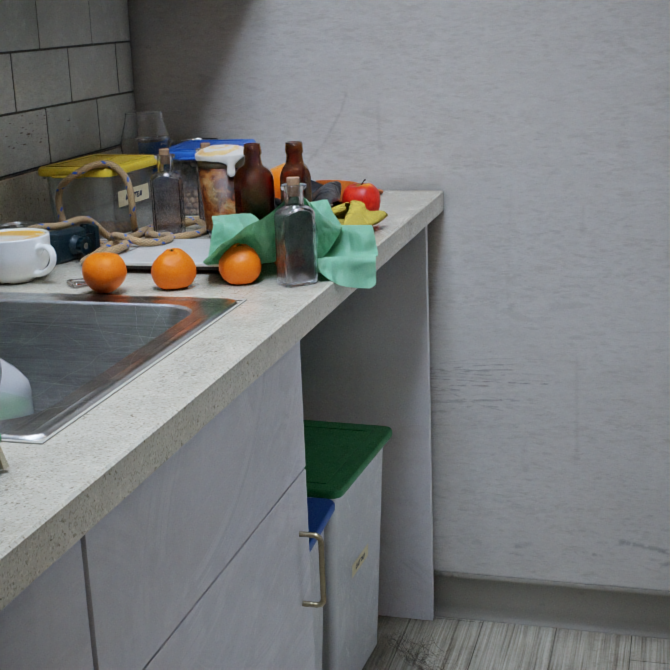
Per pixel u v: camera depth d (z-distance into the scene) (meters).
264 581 1.472
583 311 2.354
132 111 2.474
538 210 2.326
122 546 1.084
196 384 1.201
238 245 1.624
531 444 2.454
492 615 2.568
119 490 1.014
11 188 2.015
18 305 1.580
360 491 2.260
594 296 2.340
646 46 2.195
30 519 0.894
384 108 2.355
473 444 2.488
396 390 2.462
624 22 2.194
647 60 2.201
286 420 1.534
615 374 2.369
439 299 2.426
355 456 2.243
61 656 0.980
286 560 1.554
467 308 2.416
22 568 0.865
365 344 2.454
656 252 2.287
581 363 2.382
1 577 0.838
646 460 2.398
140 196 2.047
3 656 0.894
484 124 2.311
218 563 1.318
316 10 2.340
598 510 2.452
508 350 2.415
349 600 2.257
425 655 2.442
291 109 2.406
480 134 2.318
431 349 2.459
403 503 2.524
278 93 2.404
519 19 2.243
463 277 2.401
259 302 1.524
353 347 2.462
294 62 2.379
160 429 1.091
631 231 2.289
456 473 2.515
